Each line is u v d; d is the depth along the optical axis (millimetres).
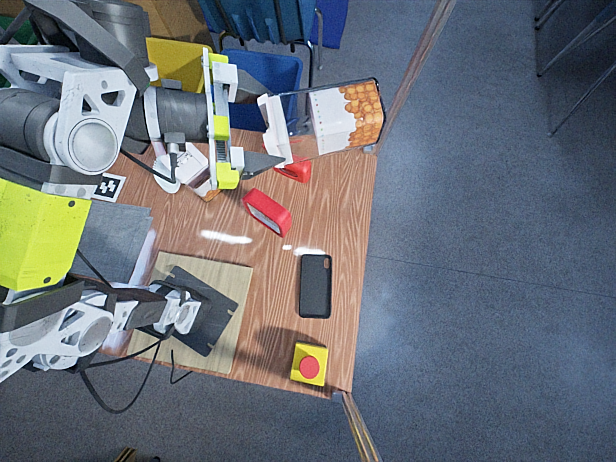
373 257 1357
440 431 1159
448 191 1444
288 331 600
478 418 1169
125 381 1228
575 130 1527
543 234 1375
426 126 1550
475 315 1278
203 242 656
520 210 1410
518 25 1730
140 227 664
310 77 1314
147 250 653
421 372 1218
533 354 1232
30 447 1168
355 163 705
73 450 1162
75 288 234
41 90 230
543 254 1349
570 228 1381
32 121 186
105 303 291
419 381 1209
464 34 1719
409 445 1147
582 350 1234
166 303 418
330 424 1171
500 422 1165
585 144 1504
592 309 1279
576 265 1333
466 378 1210
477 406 1181
